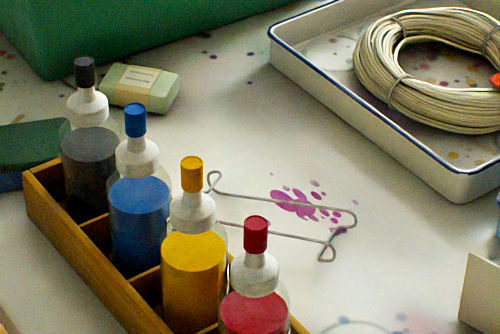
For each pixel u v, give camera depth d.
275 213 1.132
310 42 1.349
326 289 1.055
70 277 1.063
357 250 1.094
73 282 1.058
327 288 1.056
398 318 1.028
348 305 1.040
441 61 1.324
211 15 1.357
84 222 1.049
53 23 1.241
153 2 1.298
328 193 1.155
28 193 1.098
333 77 1.297
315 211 1.135
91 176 1.050
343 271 1.073
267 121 1.242
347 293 1.051
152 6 1.301
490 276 0.979
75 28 1.261
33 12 1.225
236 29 1.376
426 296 1.049
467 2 1.405
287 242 1.101
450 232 1.114
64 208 1.125
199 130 1.229
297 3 1.421
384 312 1.034
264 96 1.276
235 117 1.247
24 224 1.116
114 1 1.268
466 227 1.119
